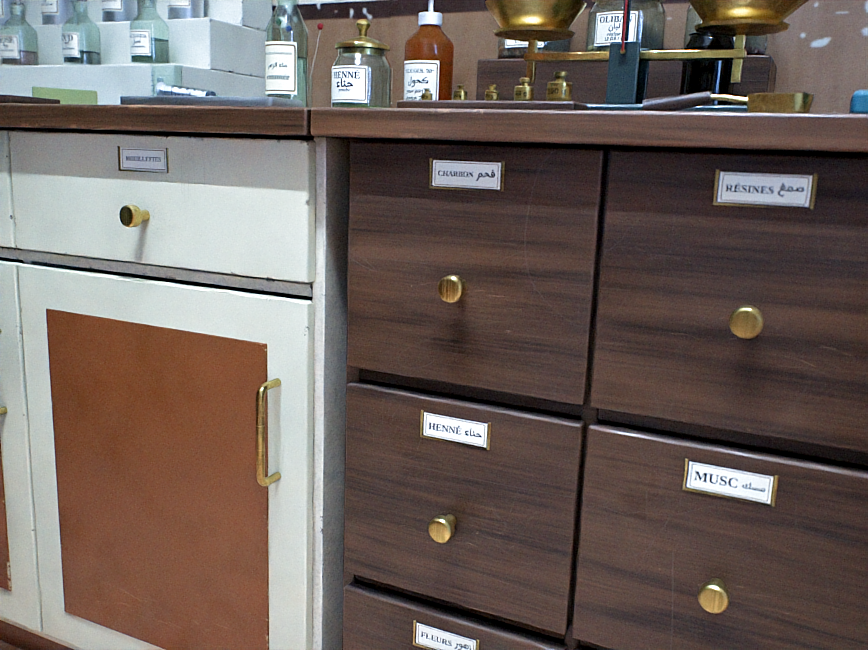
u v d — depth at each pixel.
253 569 1.036
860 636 0.735
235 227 0.961
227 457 1.023
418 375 0.888
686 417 0.769
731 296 0.733
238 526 1.034
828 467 0.726
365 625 0.978
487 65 1.224
